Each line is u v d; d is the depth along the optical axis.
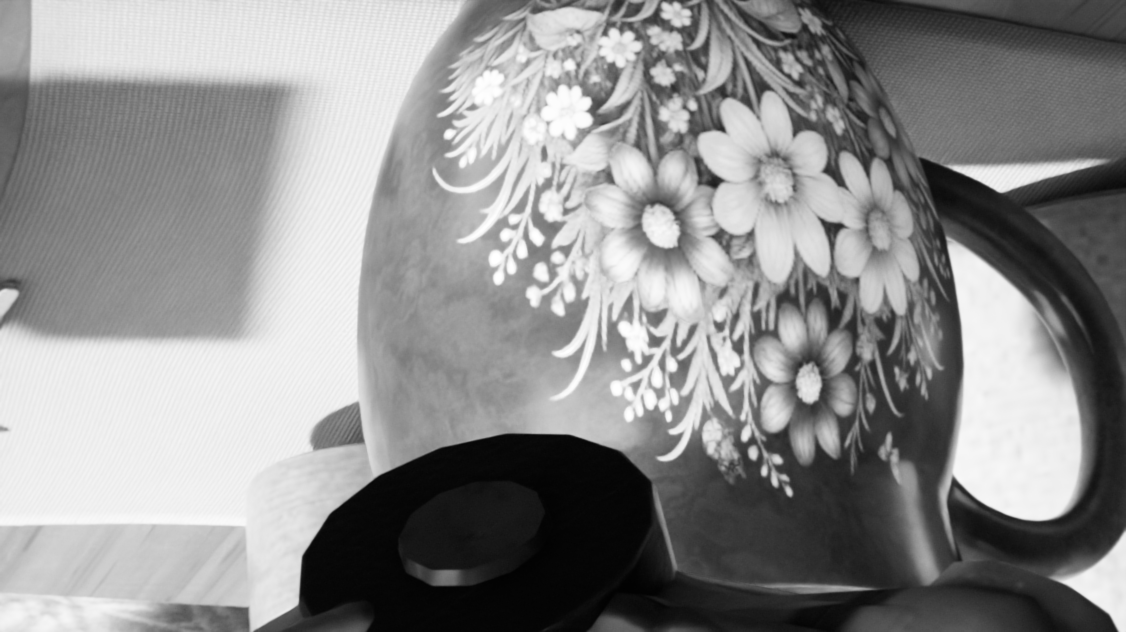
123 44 0.484
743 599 0.085
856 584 0.404
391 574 0.086
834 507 0.411
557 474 0.089
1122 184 0.566
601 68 0.433
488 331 0.420
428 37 0.489
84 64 0.490
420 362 0.429
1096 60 0.515
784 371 0.414
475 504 0.088
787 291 0.417
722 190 0.420
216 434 0.658
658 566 0.086
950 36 0.503
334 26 0.483
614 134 0.425
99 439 0.655
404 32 0.487
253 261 0.570
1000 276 0.501
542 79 0.435
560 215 0.421
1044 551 0.469
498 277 0.422
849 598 0.082
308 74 0.499
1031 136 0.542
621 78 0.431
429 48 0.493
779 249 0.419
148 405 0.638
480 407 0.420
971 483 0.536
